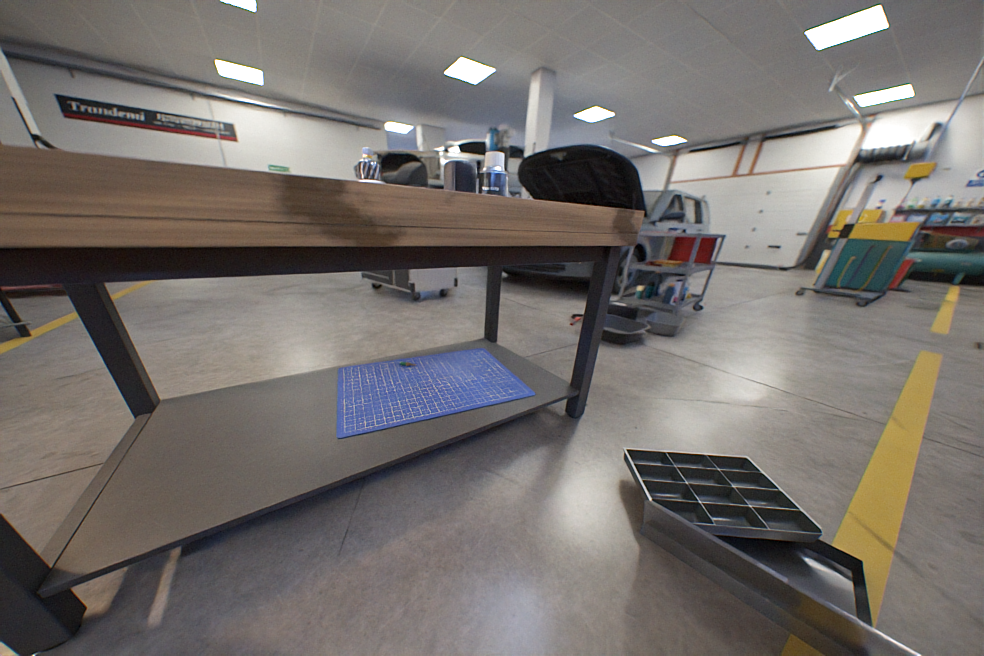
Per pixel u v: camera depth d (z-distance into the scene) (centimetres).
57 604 47.3
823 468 91.3
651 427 108.1
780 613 53.1
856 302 342.3
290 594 56.1
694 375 149.7
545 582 59.3
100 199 31.9
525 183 397.6
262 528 68.0
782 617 53.1
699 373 152.0
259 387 101.0
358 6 346.5
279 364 147.0
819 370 160.1
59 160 29.7
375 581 58.6
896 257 337.3
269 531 67.4
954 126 523.0
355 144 712.4
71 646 48.4
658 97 550.9
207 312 226.4
